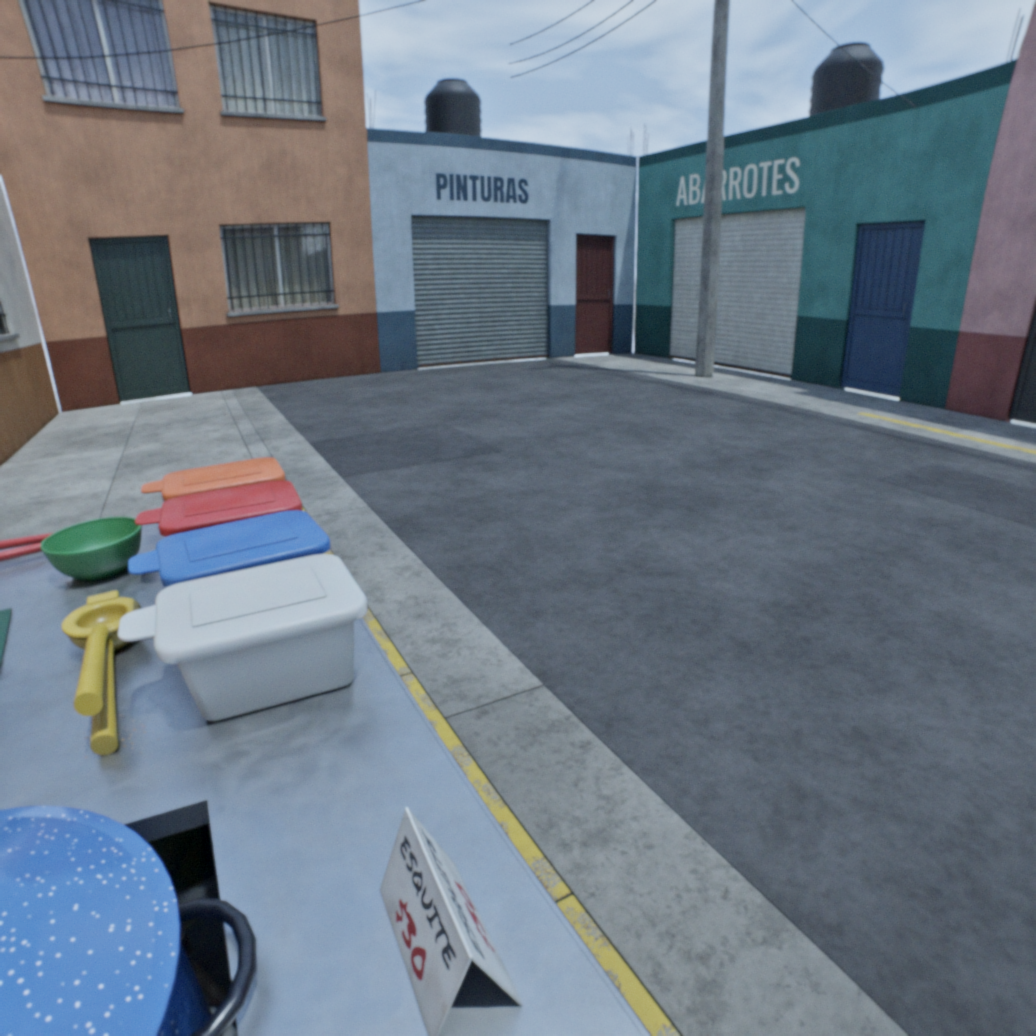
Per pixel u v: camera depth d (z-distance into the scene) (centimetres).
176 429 583.8
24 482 423.7
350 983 26.0
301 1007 24.9
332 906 29.9
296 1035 23.8
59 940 21.7
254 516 63.7
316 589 46.9
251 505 65.9
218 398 754.7
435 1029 23.4
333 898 30.4
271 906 29.7
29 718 43.1
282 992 25.5
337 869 32.2
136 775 38.1
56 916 22.5
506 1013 24.9
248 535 57.4
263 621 42.6
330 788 38.0
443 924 24.4
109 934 22.5
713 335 822.8
